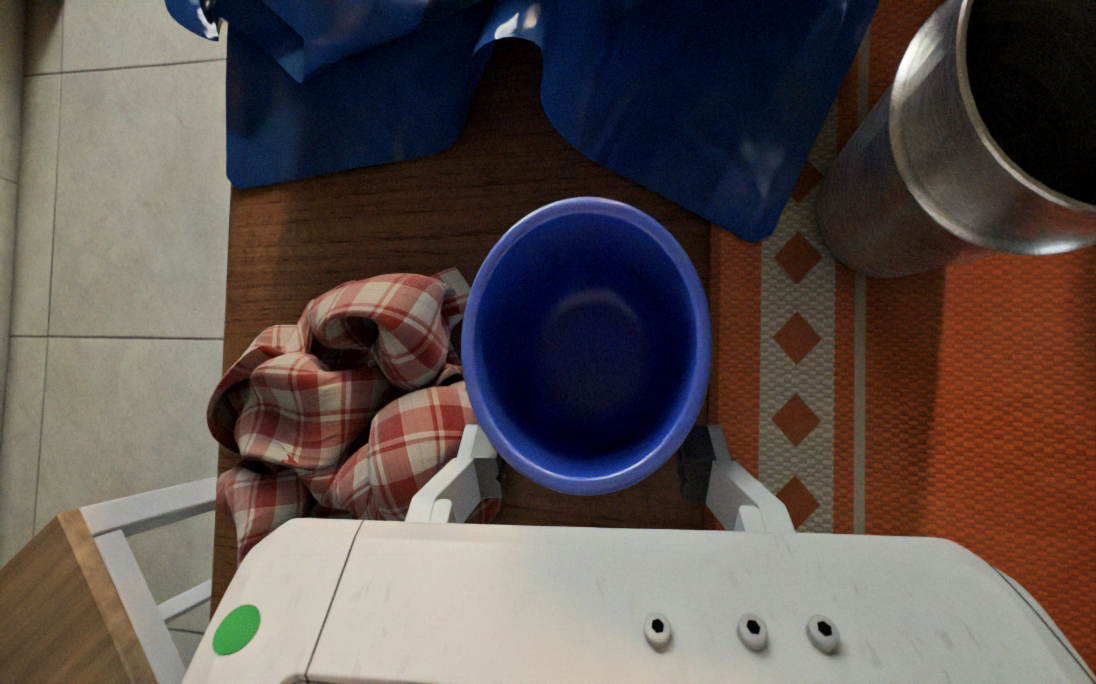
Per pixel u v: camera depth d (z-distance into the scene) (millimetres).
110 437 1190
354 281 221
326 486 206
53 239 1251
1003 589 107
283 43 246
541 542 127
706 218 210
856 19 194
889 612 106
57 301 1239
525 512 223
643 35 220
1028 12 140
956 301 192
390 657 108
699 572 116
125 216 1212
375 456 189
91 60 1253
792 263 204
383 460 187
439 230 237
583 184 225
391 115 241
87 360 1213
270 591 122
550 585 117
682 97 213
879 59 201
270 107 253
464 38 236
